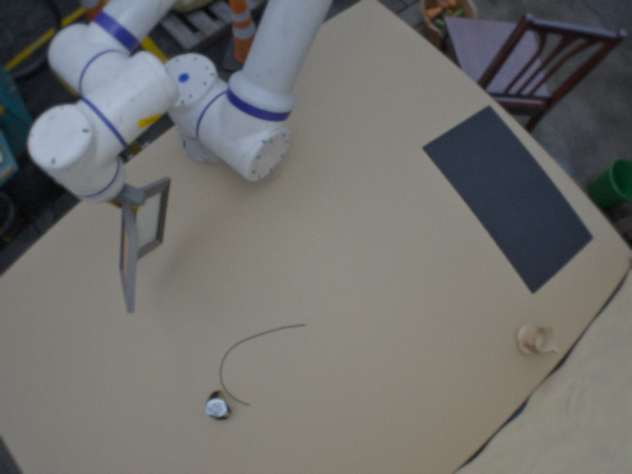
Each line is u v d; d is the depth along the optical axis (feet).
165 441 3.082
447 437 3.084
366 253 3.473
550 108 4.768
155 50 6.768
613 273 3.408
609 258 3.445
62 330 3.305
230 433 3.106
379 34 4.062
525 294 3.372
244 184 3.635
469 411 3.134
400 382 3.205
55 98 6.571
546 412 2.789
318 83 3.899
